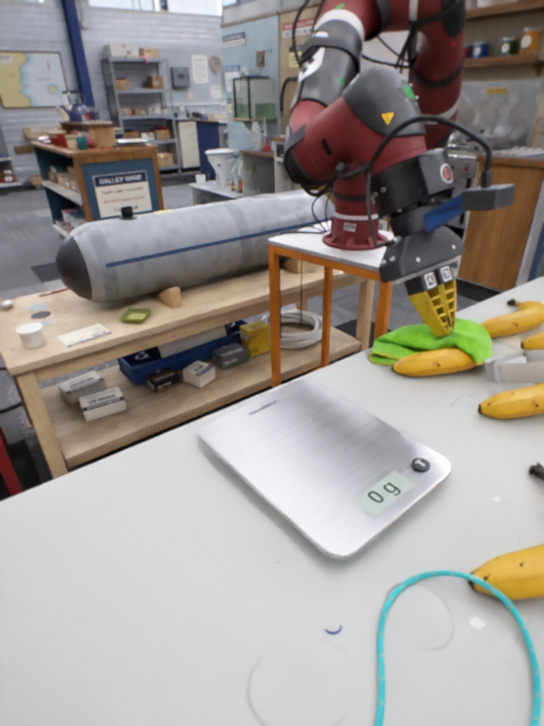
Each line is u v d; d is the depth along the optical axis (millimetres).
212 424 505
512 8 2652
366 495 411
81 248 1541
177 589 356
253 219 1848
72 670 307
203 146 7365
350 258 1309
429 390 585
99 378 1979
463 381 602
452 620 330
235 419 512
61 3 6935
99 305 1752
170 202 6232
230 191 5182
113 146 3663
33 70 7060
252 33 4787
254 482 428
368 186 580
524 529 397
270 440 479
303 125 647
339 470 439
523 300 828
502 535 393
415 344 643
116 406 1831
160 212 1729
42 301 1799
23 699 293
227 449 469
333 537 373
